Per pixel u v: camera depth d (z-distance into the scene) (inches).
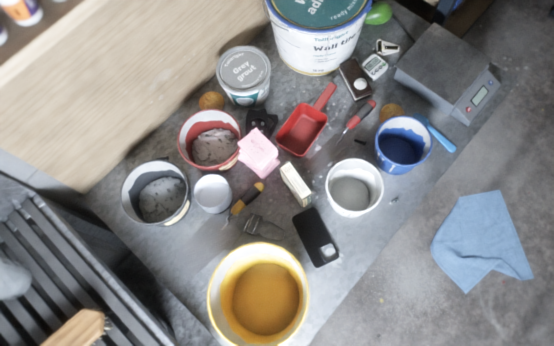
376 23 50.99
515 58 81.80
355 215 41.71
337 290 41.04
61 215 41.66
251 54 46.20
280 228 43.40
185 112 48.71
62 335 32.02
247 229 43.26
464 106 45.92
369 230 43.04
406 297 66.64
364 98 48.39
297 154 46.26
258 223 43.67
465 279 67.26
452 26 77.40
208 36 44.50
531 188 72.34
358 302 66.59
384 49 50.62
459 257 67.55
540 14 85.38
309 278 41.52
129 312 34.29
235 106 48.80
